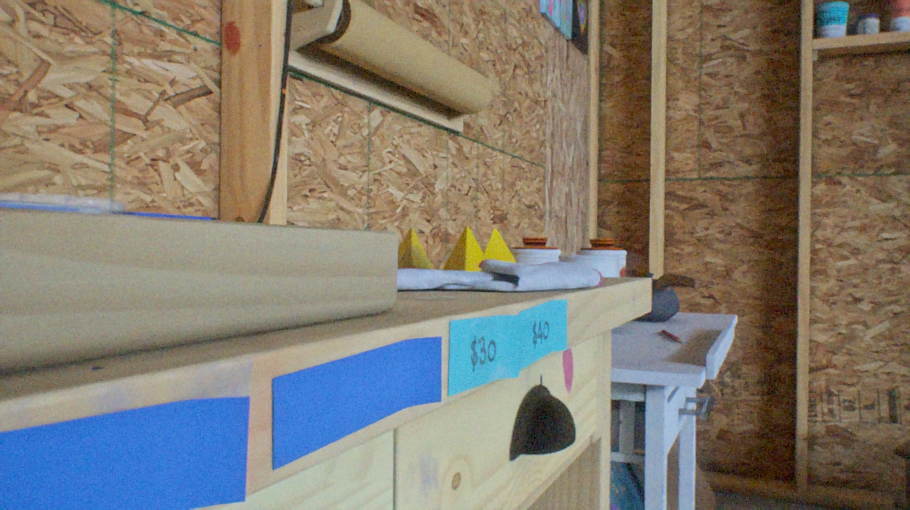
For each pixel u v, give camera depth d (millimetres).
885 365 2833
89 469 143
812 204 2931
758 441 3005
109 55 884
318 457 216
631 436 1018
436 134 1741
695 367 968
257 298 224
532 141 2430
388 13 1519
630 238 3204
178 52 986
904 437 2808
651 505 986
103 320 171
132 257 179
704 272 3087
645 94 3181
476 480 423
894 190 2823
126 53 907
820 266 2920
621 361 1014
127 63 909
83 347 167
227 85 1055
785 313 2968
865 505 2734
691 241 3107
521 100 2320
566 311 445
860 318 2866
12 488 128
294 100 1225
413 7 1623
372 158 1465
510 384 477
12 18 771
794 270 2955
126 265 177
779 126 2978
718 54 3067
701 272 3091
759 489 2873
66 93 831
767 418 2992
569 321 480
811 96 2808
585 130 3106
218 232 208
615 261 1386
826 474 2910
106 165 882
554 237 2687
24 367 156
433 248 1733
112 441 147
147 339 185
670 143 3140
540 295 455
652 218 3031
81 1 848
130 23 912
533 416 492
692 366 977
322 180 1304
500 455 460
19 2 778
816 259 2925
